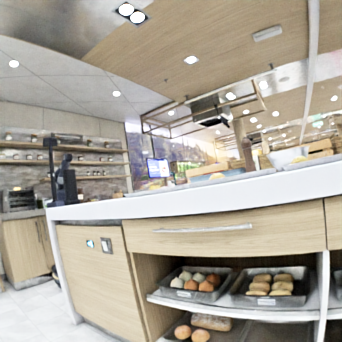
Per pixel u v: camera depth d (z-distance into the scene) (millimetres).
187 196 661
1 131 2367
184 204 667
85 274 1091
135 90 3160
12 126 2525
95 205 948
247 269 881
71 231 1156
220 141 8237
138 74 2526
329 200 443
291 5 1422
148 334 839
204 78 2881
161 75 2645
